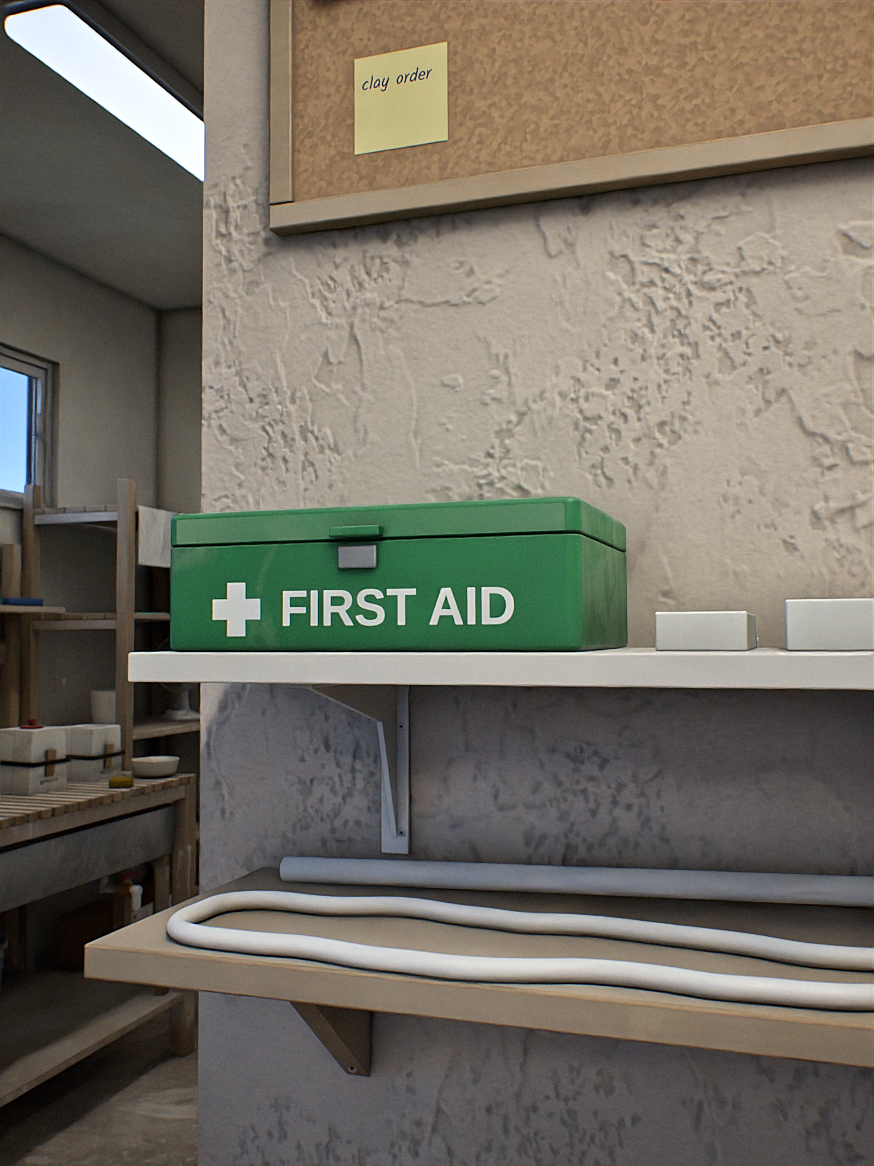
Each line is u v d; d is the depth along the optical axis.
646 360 0.772
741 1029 0.514
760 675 0.545
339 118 0.846
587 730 0.773
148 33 2.322
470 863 0.748
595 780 0.770
